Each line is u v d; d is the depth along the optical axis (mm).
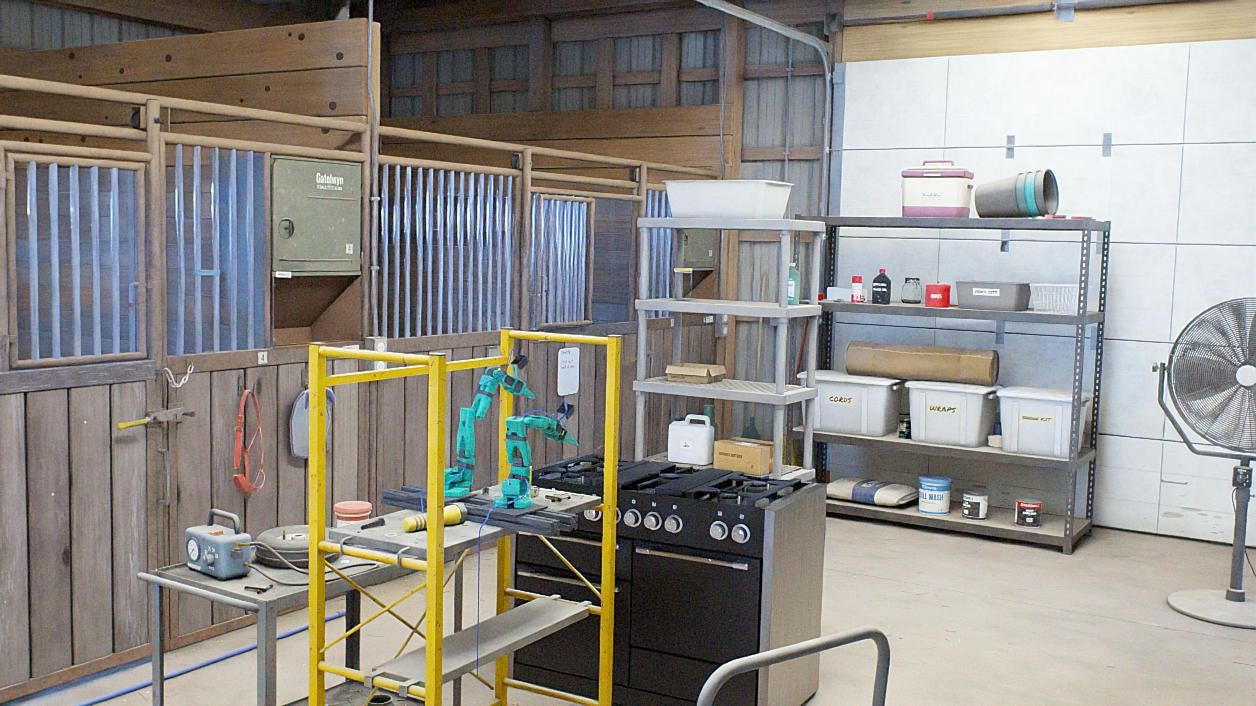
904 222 7506
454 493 3552
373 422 6023
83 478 4622
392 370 3504
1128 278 7630
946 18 8097
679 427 6739
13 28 8185
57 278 4477
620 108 9543
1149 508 7652
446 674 3253
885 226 8178
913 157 8307
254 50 6248
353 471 5935
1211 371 6065
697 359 8851
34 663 4502
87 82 6987
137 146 6786
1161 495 7610
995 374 7601
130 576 4829
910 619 5792
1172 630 5728
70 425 4566
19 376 4367
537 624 3680
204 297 6573
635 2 9253
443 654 3394
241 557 3532
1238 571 6026
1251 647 5509
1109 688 4942
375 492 6068
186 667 4843
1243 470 5940
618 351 3790
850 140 8537
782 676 4422
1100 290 7500
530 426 3543
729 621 4352
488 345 6762
